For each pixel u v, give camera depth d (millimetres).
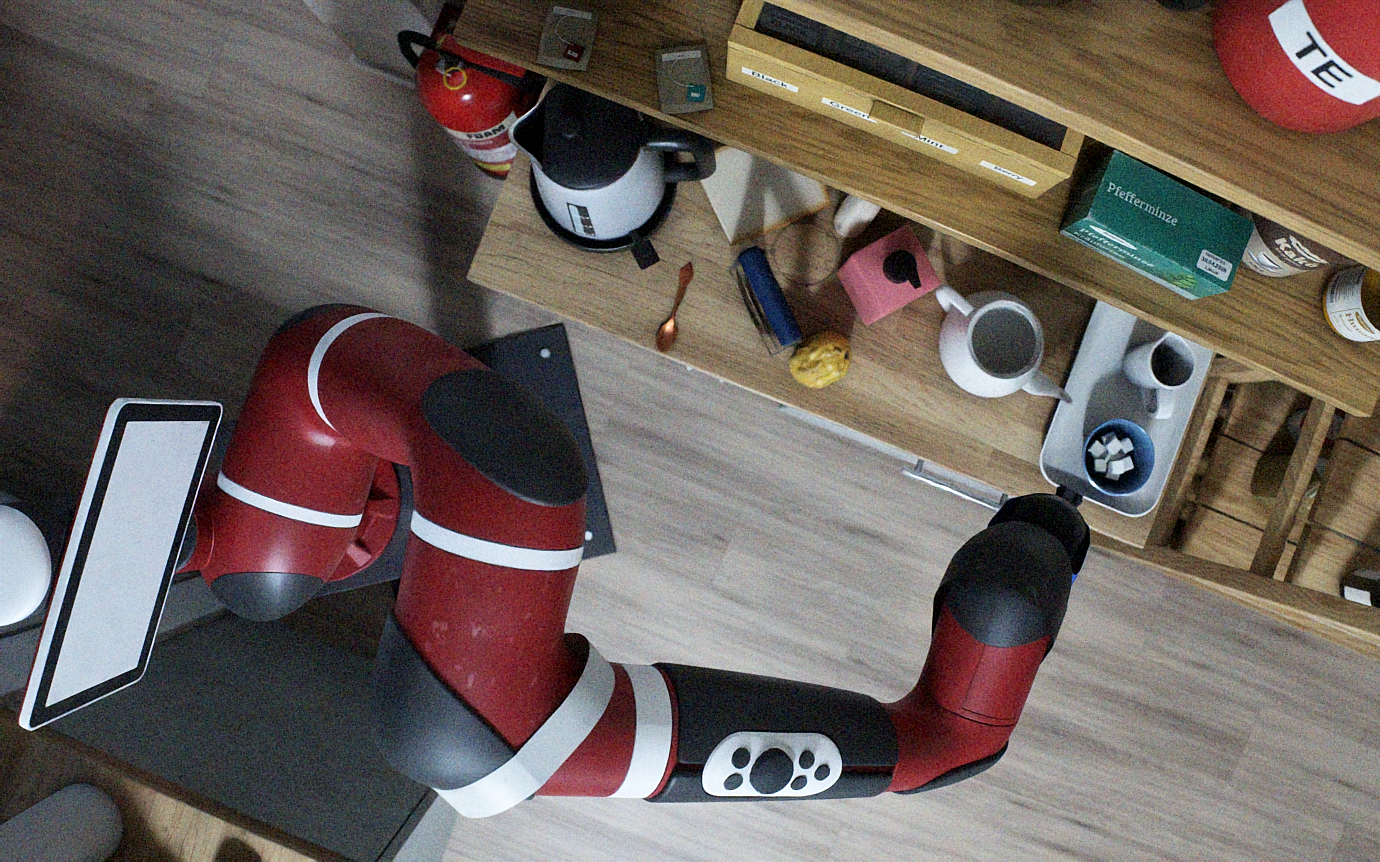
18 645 1415
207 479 916
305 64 2108
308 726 1625
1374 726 2181
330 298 2123
